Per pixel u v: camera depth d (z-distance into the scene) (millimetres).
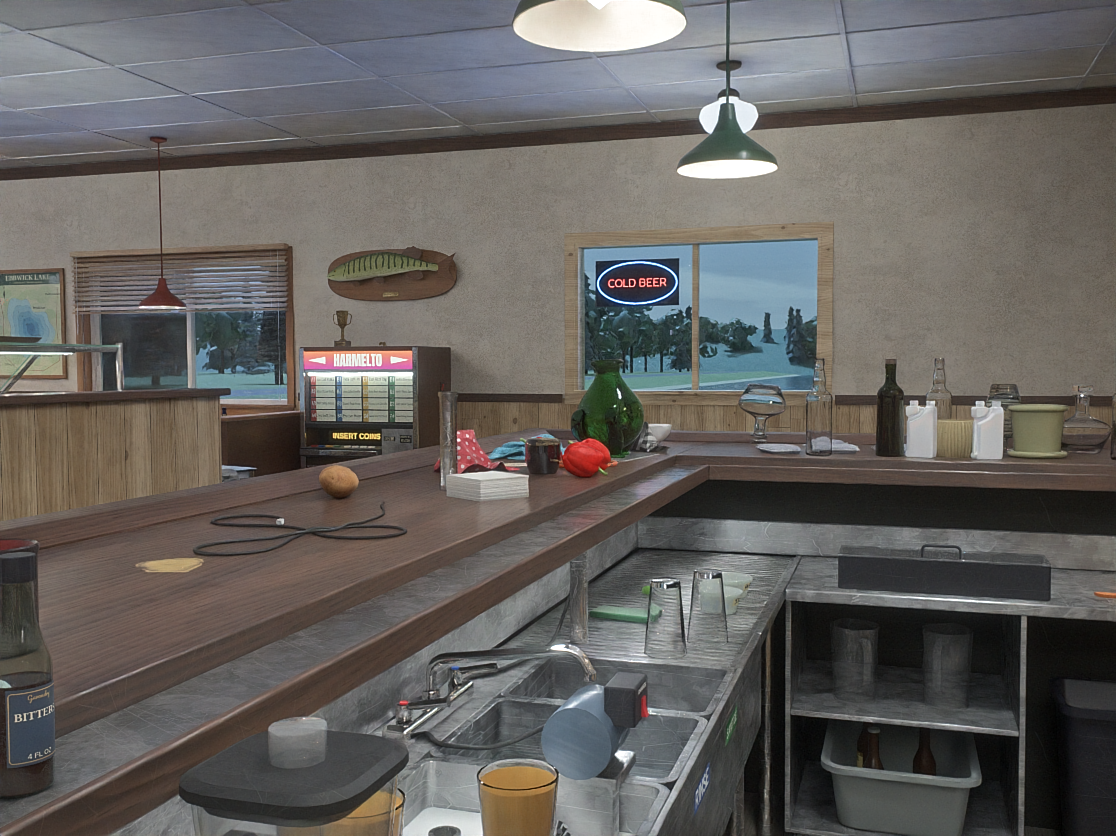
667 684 2084
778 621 3322
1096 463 2895
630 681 1500
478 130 7178
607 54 5443
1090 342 6259
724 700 1855
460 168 7384
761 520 3308
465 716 1775
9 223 8563
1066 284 6281
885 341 6600
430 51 5382
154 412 4060
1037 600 2638
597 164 7090
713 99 6371
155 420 4066
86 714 894
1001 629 3129
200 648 1037
